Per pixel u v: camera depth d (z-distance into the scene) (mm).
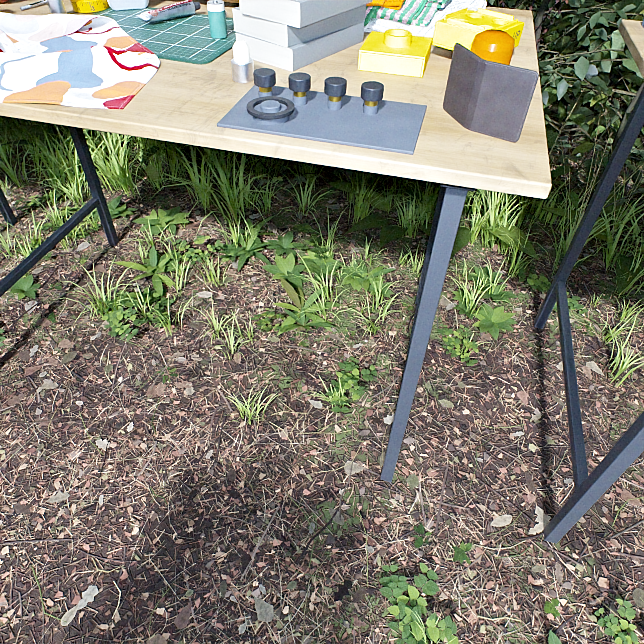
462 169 524
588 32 1798
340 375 1266
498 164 533
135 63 689
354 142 553
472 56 551
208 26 842
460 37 717
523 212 1611
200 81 677
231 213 1733
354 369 1264
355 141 555
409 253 1573
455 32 718
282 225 1749
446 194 584
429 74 715
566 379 1075
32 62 664
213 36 794
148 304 1410
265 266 1552
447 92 612
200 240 1583
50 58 673
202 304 1462
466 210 1833
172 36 800
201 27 837
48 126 2104
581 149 1503
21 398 1216
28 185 1881
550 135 1518
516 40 743
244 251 1616
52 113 604
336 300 1455
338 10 710
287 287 1448
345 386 1194
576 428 983
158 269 1531
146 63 697
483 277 1514
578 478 908
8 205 1679
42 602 906
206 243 1667
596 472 830
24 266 1290
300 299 1470
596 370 1320
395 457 1010
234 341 1361
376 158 537
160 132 583
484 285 1530
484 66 539
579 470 919
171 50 754
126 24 839
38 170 1924
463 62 569
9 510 1023
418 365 801
